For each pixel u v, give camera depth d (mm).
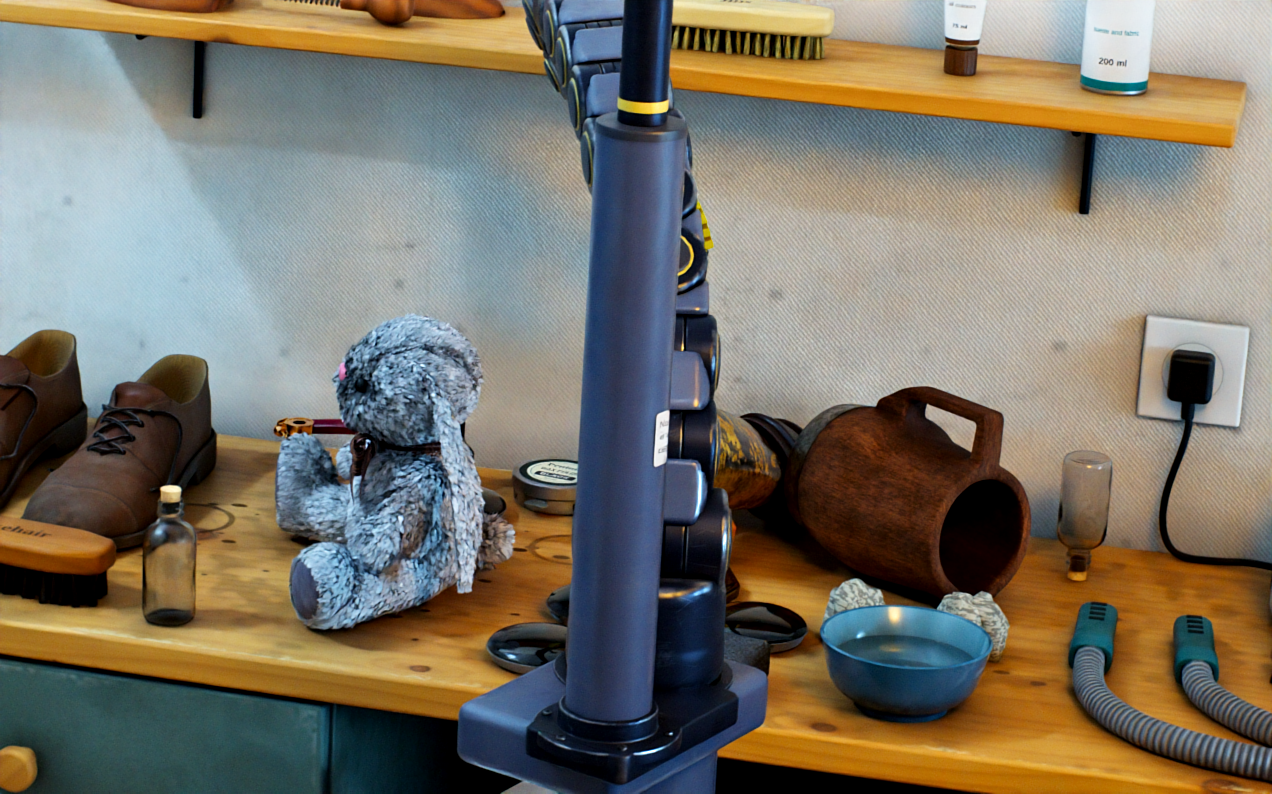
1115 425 2888
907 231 2880
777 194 2895
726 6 2754
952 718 2520
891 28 2837
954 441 2921
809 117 2872
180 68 2977
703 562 2169
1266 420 2859
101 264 3042
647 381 2033
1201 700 2543
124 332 3055
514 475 2903
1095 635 2629
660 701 2157
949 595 2637
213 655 2560
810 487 2760
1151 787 2433
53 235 3044
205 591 2674
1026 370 2891
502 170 2940
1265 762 2430
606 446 2043
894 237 2884
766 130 2883
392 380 2610
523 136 2928
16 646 2594
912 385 2915
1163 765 2458
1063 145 2833
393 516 2603
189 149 2995
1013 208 2856
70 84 3002
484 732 2148
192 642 2573
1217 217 2822
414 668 2552
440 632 2623
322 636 2601
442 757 2916
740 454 2781
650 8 1979
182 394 2966
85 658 2584
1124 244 2844
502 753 2144
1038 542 2891
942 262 2881
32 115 3018
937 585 2686
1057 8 2804
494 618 2657
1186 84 2760
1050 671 2618
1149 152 2819
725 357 2944
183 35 2786
